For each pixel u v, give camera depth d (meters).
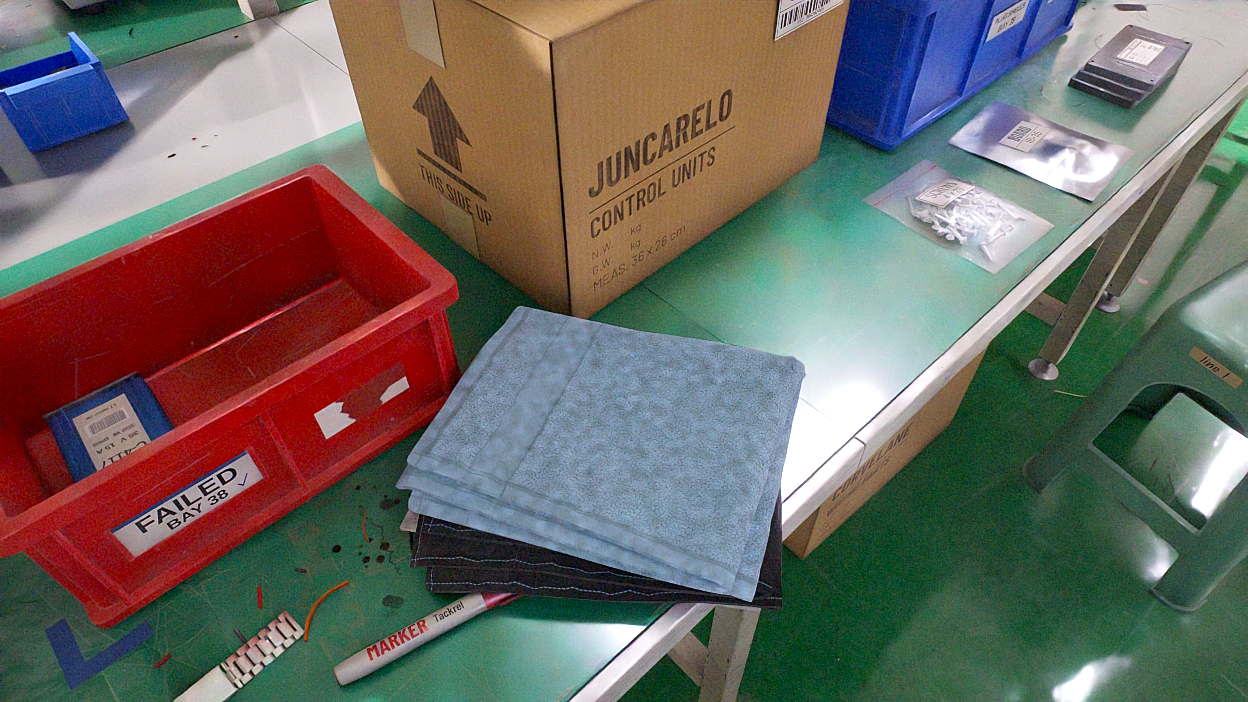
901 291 0.710
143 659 0.487
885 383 0.636
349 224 0.618
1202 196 2.123
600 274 0.664
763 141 0.742
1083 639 1.301
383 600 0.512
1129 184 0.818
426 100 0.647
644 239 0.684
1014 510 1.467
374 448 0.578
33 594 0.516
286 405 0.506
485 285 0.718
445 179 0.699
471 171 0.654
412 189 0.766
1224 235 2.010
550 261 0.640
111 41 1.047
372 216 0.594
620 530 0.495
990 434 1.586
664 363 0.587
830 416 0.613
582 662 0.484
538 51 0.502
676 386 0.574
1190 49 1.018
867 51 0.817
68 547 0.443
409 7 0.586
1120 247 1.422
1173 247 1.979
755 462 0.525
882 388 0.632
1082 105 0.925
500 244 0.689
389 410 0.577
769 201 0.801
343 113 0.922
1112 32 1.051
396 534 0.545
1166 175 1.304
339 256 0.691
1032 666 1.271
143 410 0.568
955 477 1.517
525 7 0.519
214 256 0.615
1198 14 1.087
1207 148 1.506
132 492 0.460
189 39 1.049
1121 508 1.469
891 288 0.712
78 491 0.430
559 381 0.578
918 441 1.487
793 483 0.572
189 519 0.500
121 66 1.002
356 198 0.609
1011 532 1.436
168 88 0.964
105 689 0.475
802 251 0.748
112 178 0.836
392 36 0.632
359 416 0.558
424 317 0.539
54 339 0.564
